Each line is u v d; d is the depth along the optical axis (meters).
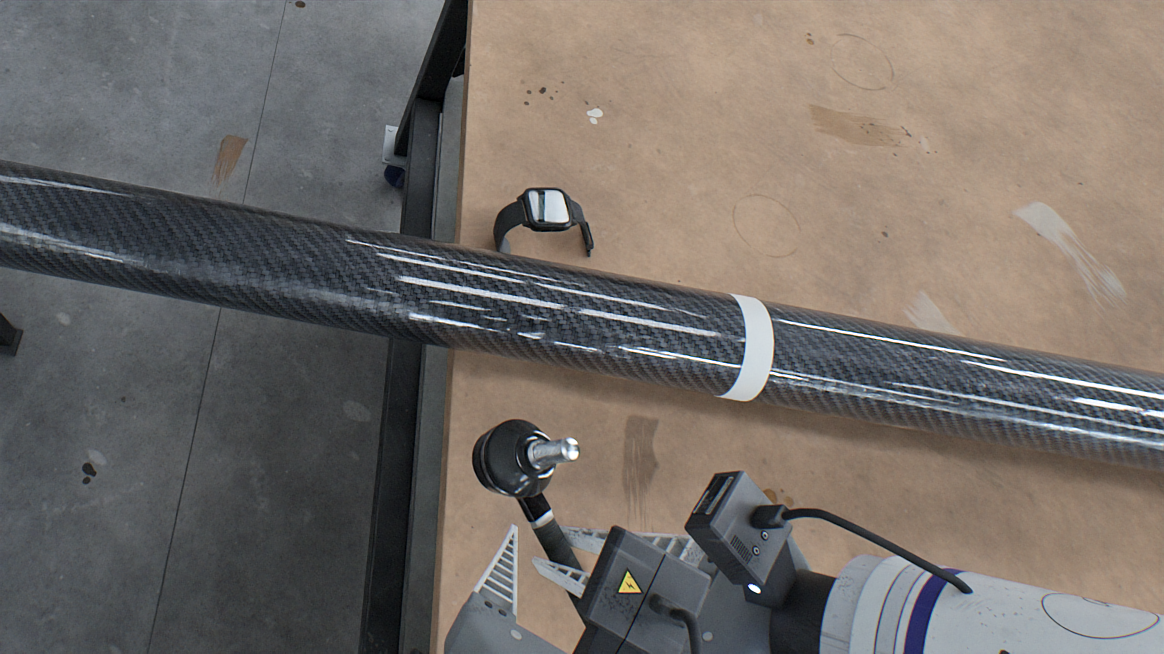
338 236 0.801
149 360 1.775
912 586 0.465
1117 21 1.305
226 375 1.778
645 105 1.098
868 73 1.178
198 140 2.069
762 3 1.225
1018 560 0.846
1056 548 0.857
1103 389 0.811
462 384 0.874
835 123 1.122
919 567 0.479
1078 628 0.408
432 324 0.789
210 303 0.803
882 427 0.904
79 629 1.507
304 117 2.142
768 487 0.856
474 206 0.987
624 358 0.794
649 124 1.082
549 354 0.798
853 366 0.797
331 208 2.015
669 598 0.408
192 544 1.602
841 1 1.248
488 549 0.793
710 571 0.582
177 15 2.264
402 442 1.384
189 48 2.212
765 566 0.500
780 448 0.879
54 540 1.577
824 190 1.061
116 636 1.508
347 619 1.567
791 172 1.070
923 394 0.798
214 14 2.281
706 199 1.032
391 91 2.218
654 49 1.151
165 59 2.184
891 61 1.196
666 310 0.799
